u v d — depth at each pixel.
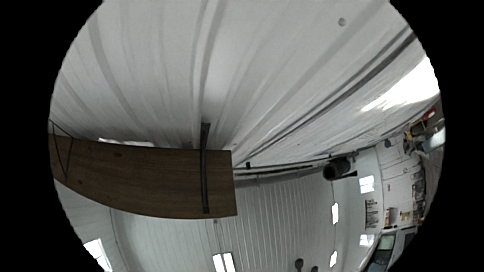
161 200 0.375
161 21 0.078
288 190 3.993
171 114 0.294
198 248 2.065
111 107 0.188
